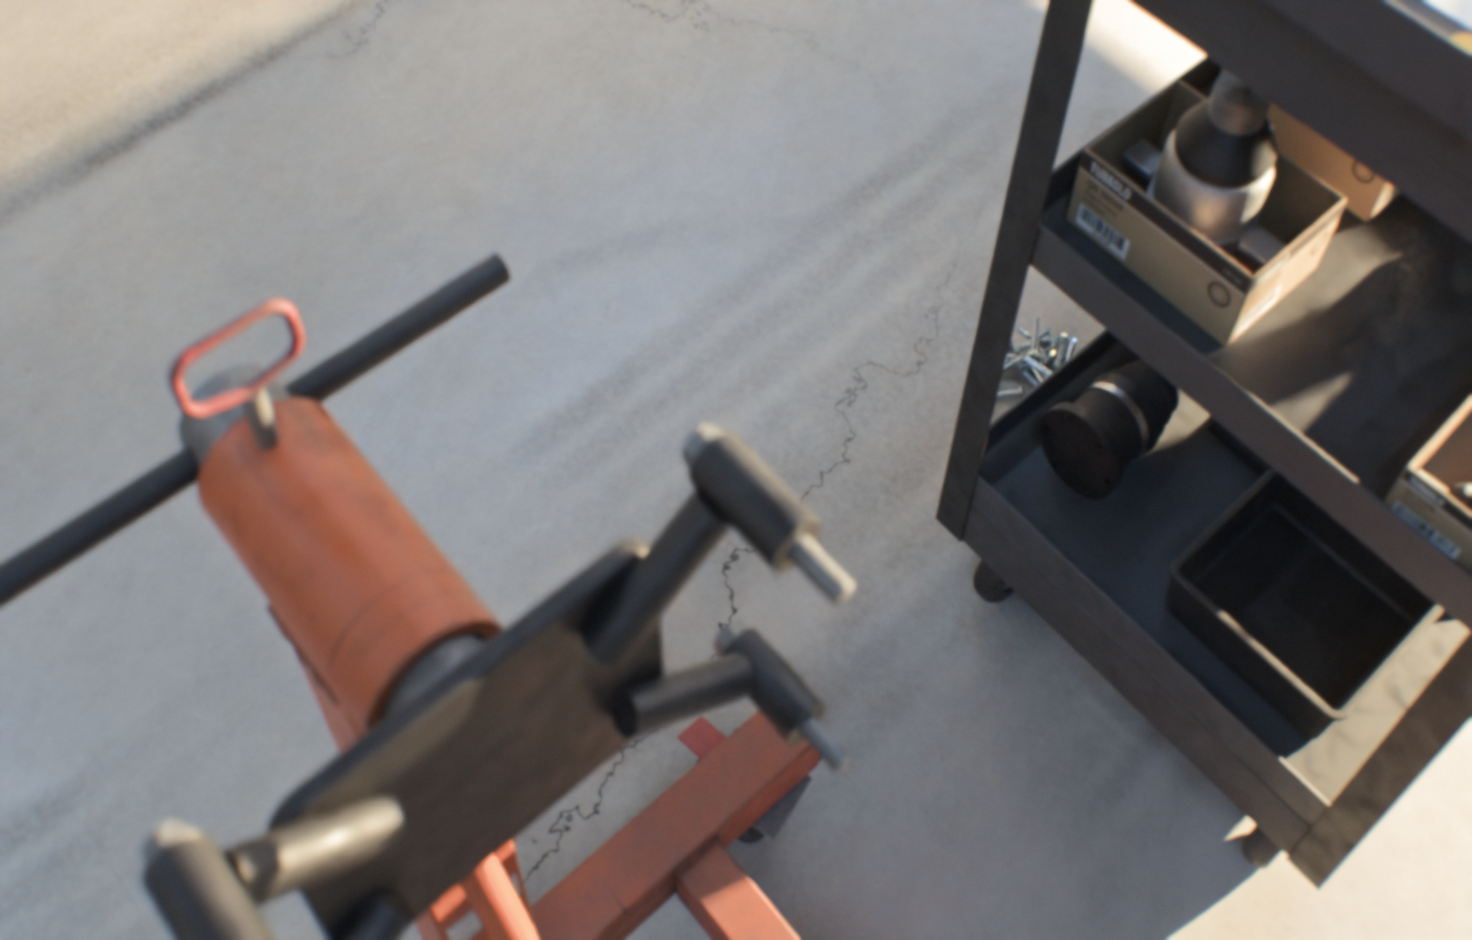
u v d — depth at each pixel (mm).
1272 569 1441
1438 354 1167
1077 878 1475
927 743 1553
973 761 1543
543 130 2052
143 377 1797
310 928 1430
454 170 2005
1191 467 1510
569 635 635
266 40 2143
